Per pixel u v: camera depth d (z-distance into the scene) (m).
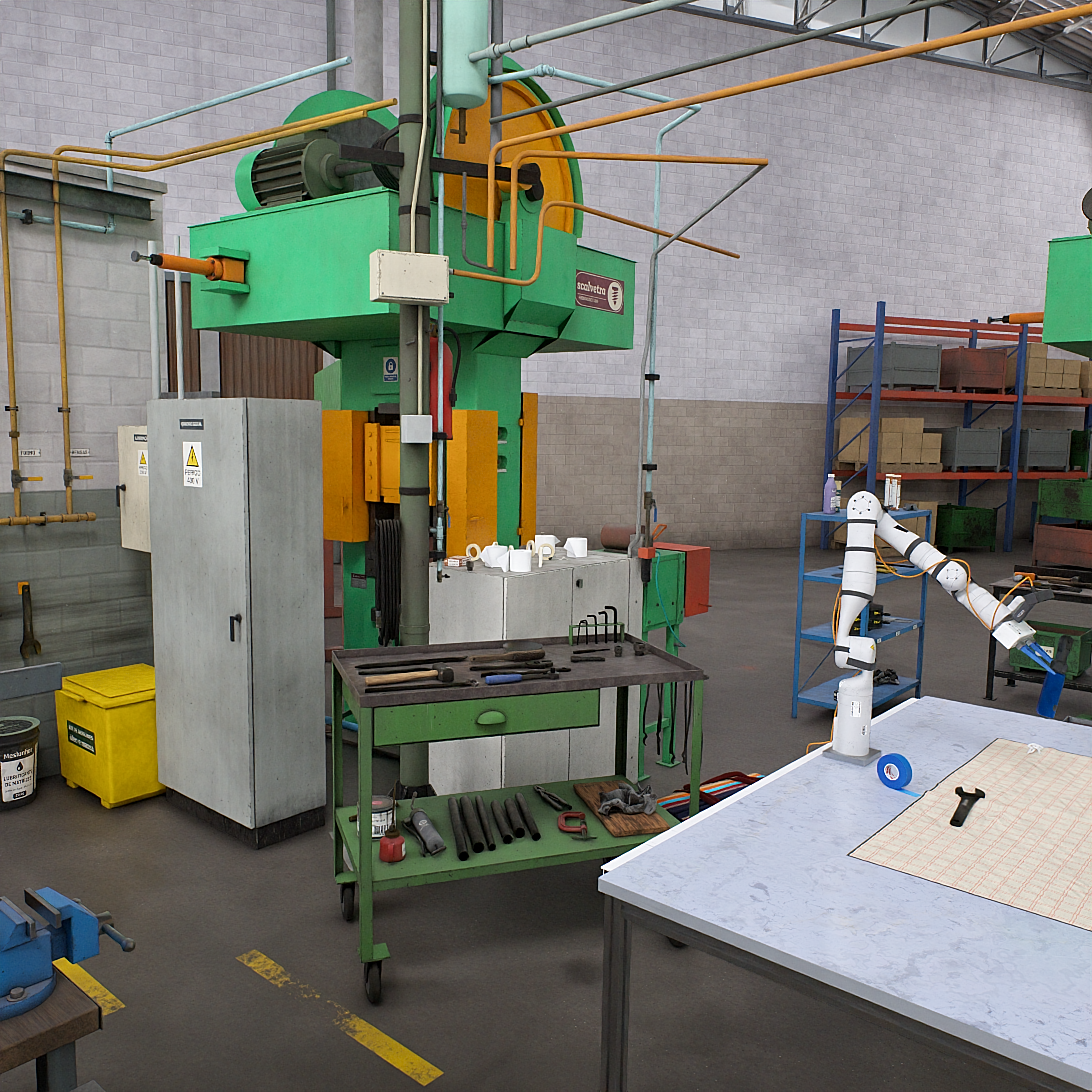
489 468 4.745
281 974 3.154
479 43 3.718
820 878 1.990
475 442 4.637
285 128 4.206
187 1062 2.712
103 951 3.275
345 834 3.249
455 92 3.722
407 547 3.901
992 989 1.599
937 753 2.787
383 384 5.196
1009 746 2.858
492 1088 2.625
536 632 4.218
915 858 2.089
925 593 6.463
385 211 4.009
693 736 3.239
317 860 3.988
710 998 3.059
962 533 14.827
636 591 4.765
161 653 4.434
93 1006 1.506
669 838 2.174
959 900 1.905
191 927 3.440
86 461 4.892
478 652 3.552
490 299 4.570
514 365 5.079
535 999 3.039
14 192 4.468
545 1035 2.859
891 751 2.798
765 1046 2.824
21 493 4.672
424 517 3.904
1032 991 1.596
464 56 3.696
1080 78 16.463
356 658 3.429
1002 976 1.639
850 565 2.741
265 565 3.973
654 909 1.888
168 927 3.438
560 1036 2.855
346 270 4.174
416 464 3.860
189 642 4.255
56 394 4.753
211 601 4.104
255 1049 2.773
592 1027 2.901
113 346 4.943
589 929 3.471
